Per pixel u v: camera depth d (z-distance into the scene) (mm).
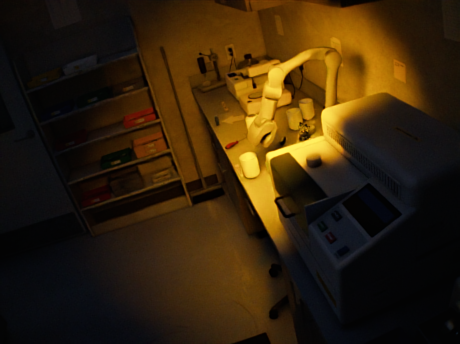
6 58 2486
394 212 880
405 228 862
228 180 2784
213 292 2420
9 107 2652
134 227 3220
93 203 3093
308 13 2023
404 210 866
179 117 3166
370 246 861
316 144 1256
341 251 889
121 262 2861
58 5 2543
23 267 3046
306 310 1318
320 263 1008
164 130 2941
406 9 1206
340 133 1134
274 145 1960
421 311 966
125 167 3241
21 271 3003
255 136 1613
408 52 1293
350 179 1051
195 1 2779
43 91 2790
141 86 2758
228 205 3199
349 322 975
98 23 2680
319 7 1865
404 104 1142
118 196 3106
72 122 2958
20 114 2697
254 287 2383
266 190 1638
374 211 918
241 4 2083
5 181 2905
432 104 1260
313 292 1126
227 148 2020
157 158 3275
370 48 1542
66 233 3240
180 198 3263
